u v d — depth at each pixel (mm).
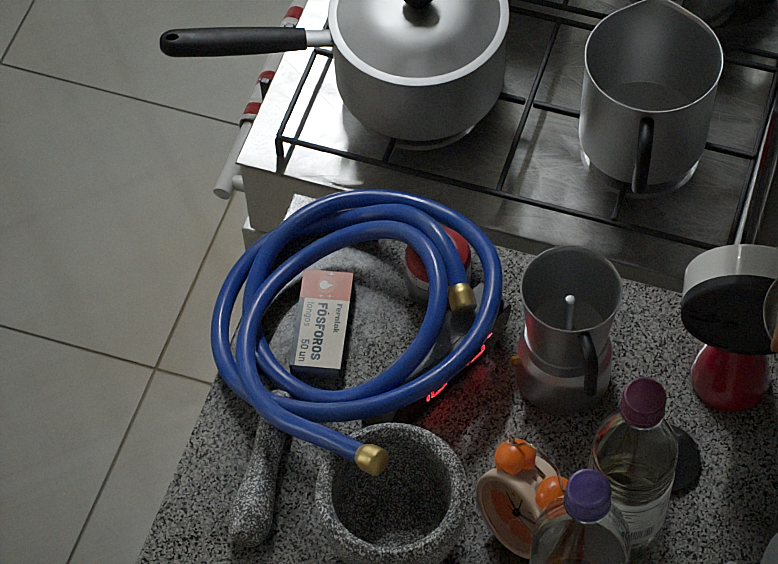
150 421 2747
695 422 1742
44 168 2986
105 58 3098
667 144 1844
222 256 2893
